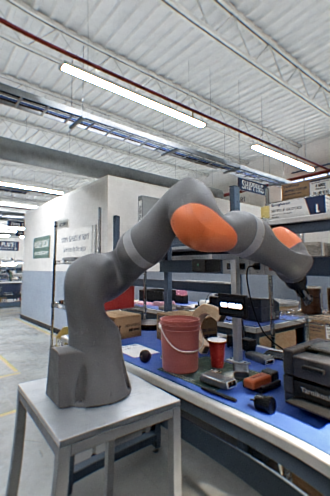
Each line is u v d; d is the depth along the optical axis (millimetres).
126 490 1891
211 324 1692
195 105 5949
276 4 4044
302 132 7731
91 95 6060
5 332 6333
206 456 2192
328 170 7349
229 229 811
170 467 928
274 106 6413
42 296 6930
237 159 9356
